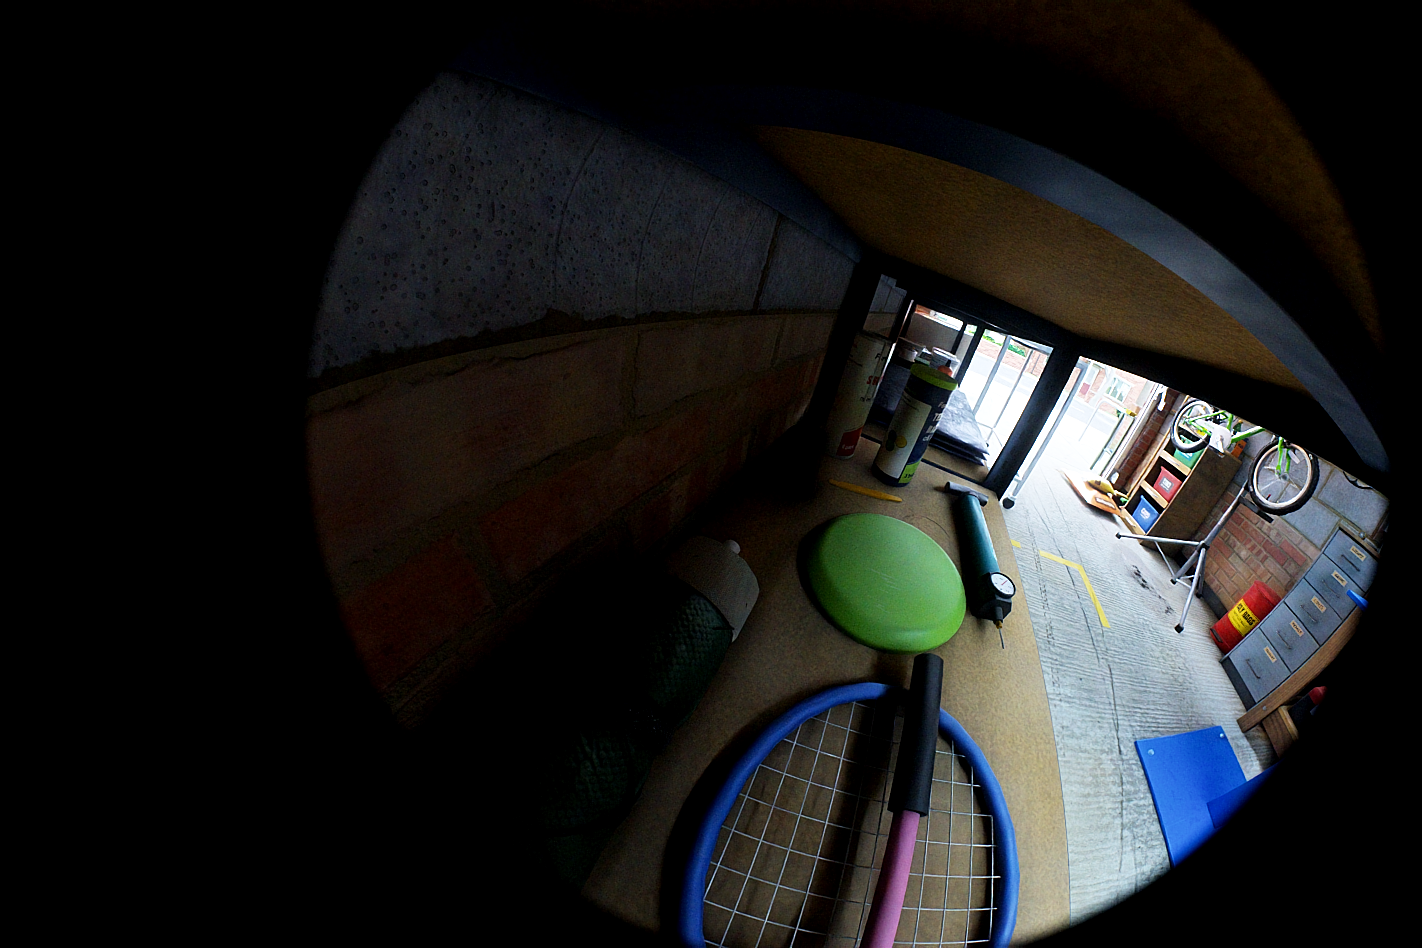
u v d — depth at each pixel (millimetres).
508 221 77
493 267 80
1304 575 627
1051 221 147
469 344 81
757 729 183
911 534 421
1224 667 834
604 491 192
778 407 488
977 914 75
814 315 472
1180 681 780
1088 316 330
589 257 121
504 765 61
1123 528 2015
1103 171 57
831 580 314
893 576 342
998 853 113
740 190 199
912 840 111
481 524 104
